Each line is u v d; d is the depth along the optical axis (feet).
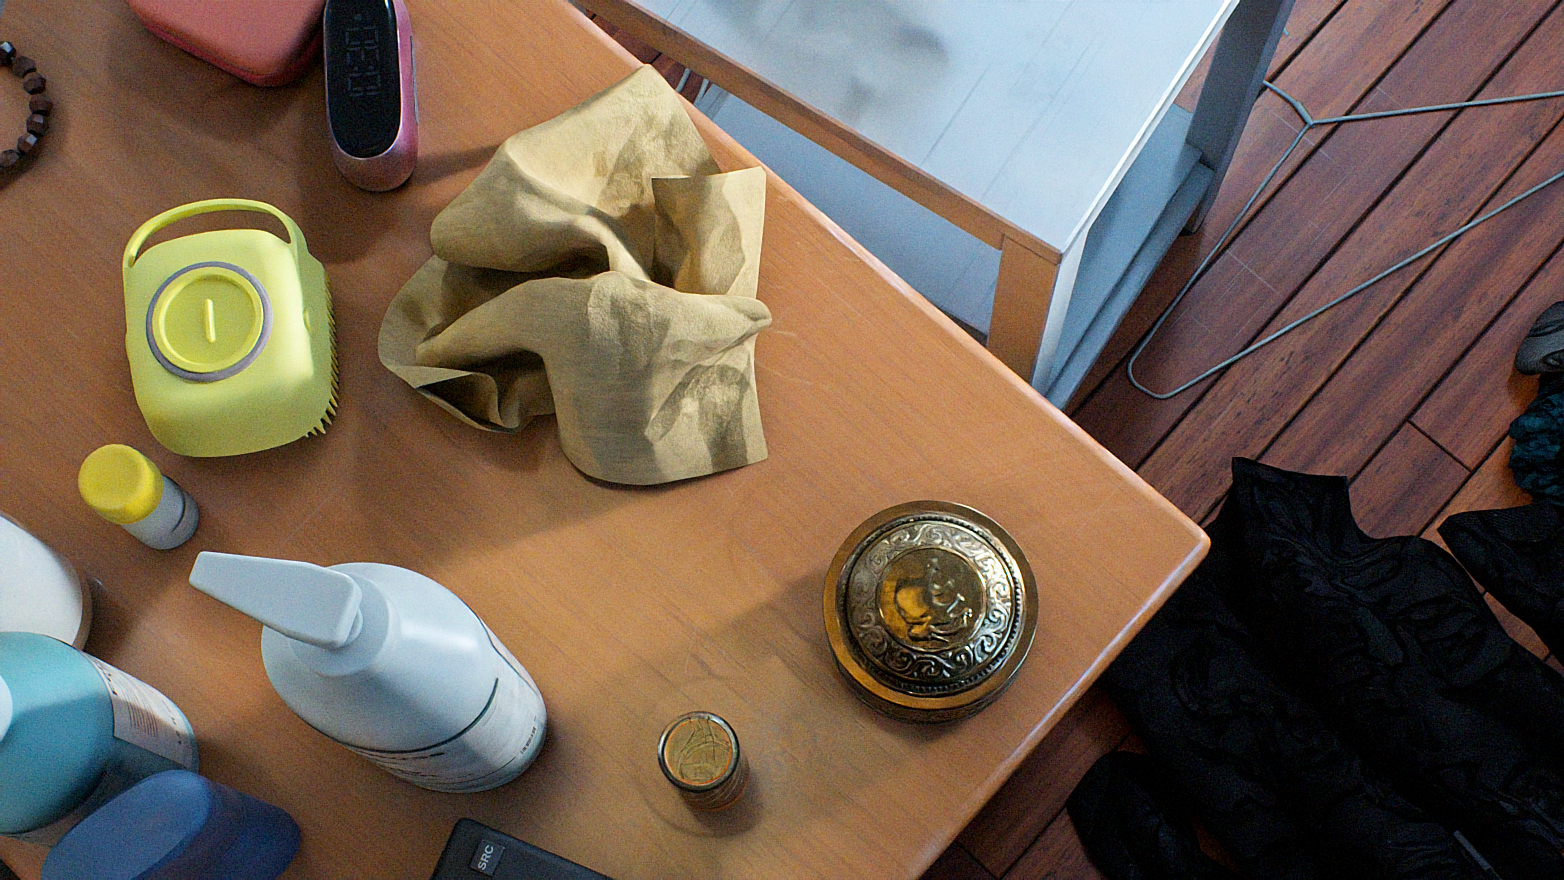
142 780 2.445
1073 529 2.886
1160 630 4.832
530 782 2.833
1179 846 4.696
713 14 3.265
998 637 2.700
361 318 3.001
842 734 2.832
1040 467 2.909
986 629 2.693
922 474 2.913
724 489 2.920
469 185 2.868
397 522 2.927
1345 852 4.445
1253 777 4.677
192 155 3.072
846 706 2.841
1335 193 5.173
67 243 3.046
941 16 3.249
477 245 2.869
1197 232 5.164
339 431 2.962
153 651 2.897
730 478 2.923
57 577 2.752
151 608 2.912
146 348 2.816
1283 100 5.238
